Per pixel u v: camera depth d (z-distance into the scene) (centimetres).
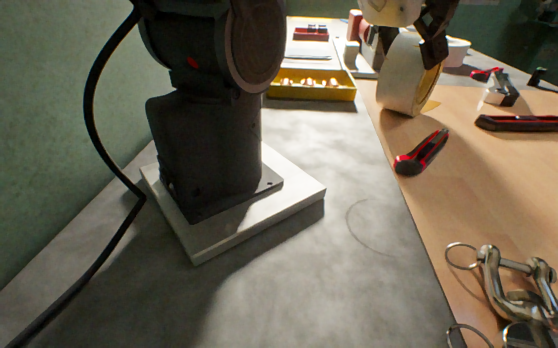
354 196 25.8
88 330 15.5
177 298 17.2
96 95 24.6
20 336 14.6
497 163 31.0
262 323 16.1
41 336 15.2
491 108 45.0
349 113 42.0
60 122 21.2
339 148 33.2
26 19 18.0
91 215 22.8
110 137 26.9
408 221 23.3
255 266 19.2
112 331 15.5
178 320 16.1
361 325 16.2
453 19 201.7
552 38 181.1
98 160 25.6
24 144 18.5
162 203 22.4
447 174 28.9
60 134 21.3
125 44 28.0
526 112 44.0
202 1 12.9
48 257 19.3
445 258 19.9
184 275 18.5
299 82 52.6
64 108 21.4
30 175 19.1
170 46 17.1
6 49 16.9
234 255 20.0
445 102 46.6
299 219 23.1
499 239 21.7
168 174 20.2
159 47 17.8
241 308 16.8
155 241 20.8
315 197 24.3
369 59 61.5
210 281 18.2
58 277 18.1
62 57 20.9
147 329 15.6
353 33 76.9
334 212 24.0
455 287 18.1
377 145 34.1
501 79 53.0
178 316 16.3
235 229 20.3
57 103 20.8
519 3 191.9
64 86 21.2
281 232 21.9
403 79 35.6
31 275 18.2
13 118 17.7
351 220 23.2
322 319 16.4
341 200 25.3
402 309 17.0
